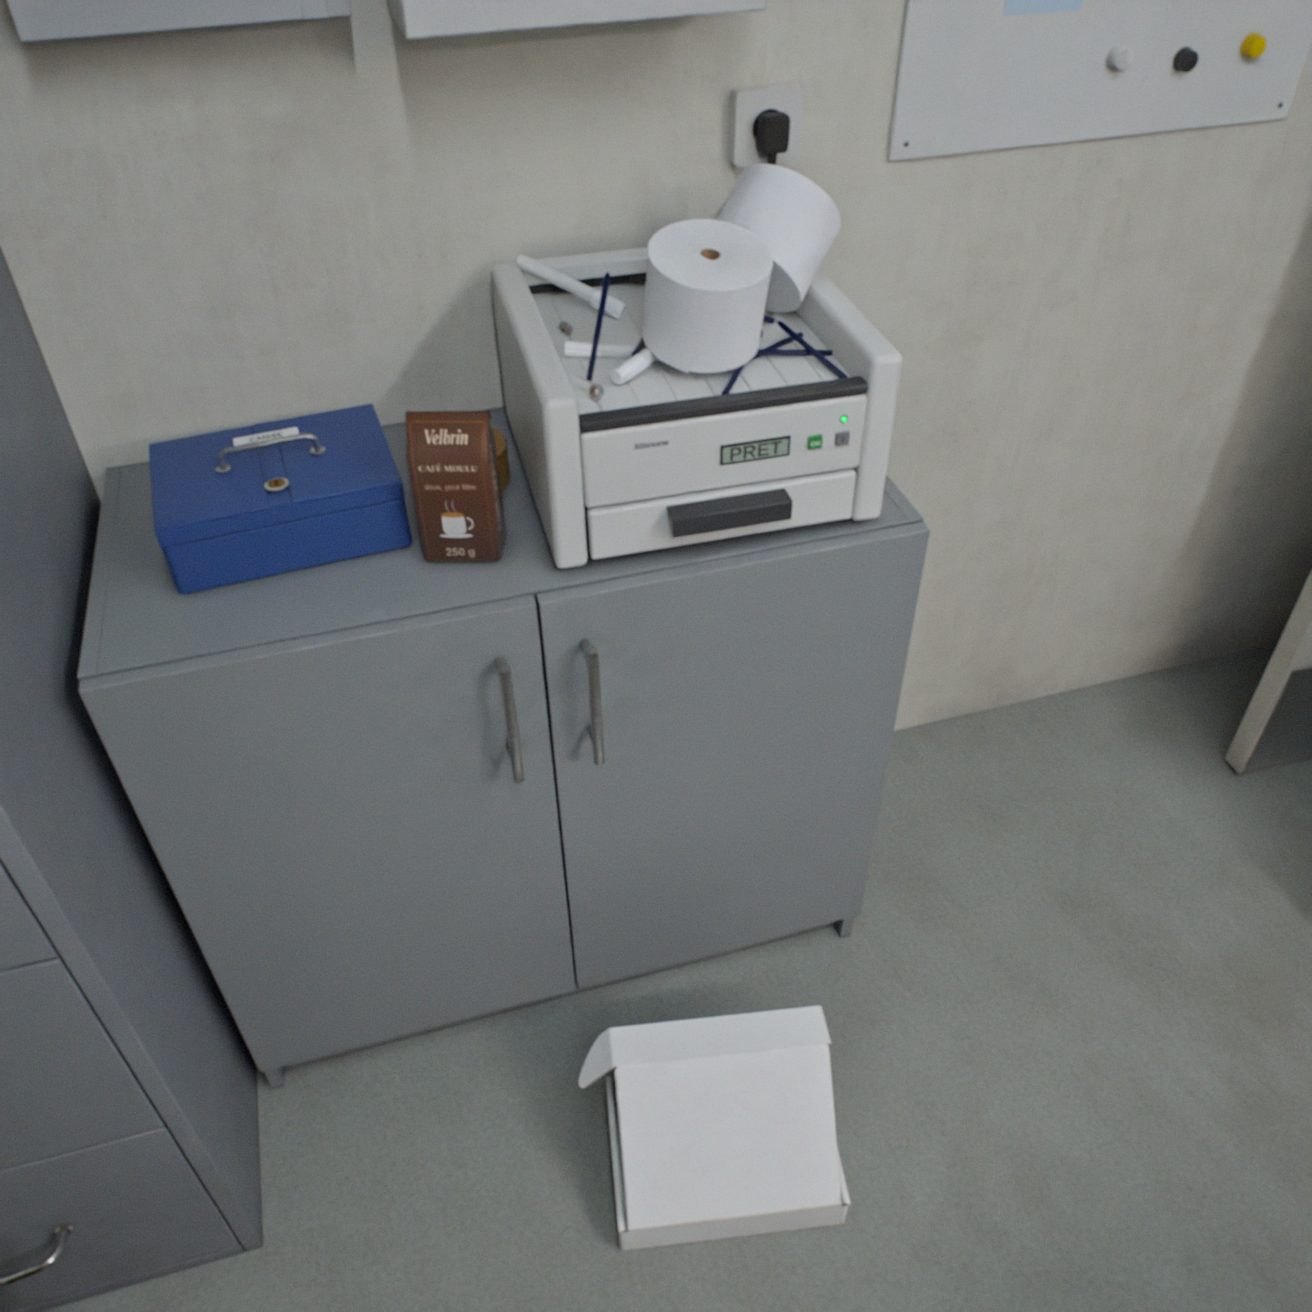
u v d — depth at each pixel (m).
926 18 1.307
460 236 1.320
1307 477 2.025
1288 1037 1.651
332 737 1.196
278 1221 1.469
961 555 1.896
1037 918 1.816
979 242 1.525
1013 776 2.050
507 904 1.461
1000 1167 1.513
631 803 1.405
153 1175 1.266
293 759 1.200
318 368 1.372
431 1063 1.636
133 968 1.138
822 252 1.211
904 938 1.790
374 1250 1.441
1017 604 2.016
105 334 1.274
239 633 1.128
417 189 1.273
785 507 1.176
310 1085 1.612
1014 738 2.123
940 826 1.963
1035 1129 1.552
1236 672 2.256
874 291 1.527
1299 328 1.792
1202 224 1.611
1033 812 1.985
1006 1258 1.425
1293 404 1.897
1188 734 2.126
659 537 1.192
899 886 1.867
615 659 1.243
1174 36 1.408
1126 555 2.017
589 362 1.158
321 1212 1.477
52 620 1.106
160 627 1.137
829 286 1.254
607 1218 1.468
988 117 1.406
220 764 1.175
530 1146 1.542
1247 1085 1.596
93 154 1.158
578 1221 1.466
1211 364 1.786
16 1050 1.066
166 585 1.190
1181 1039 1.651
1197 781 2.036
